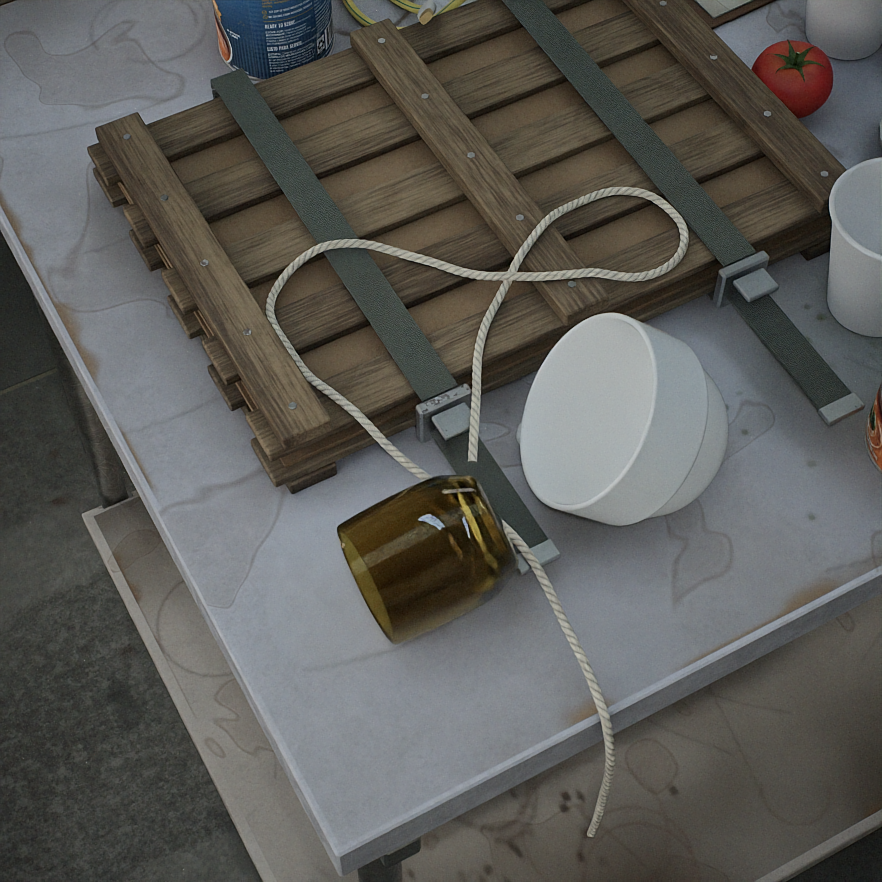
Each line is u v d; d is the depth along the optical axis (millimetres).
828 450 1042
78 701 1929
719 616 977
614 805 1562
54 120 1205
